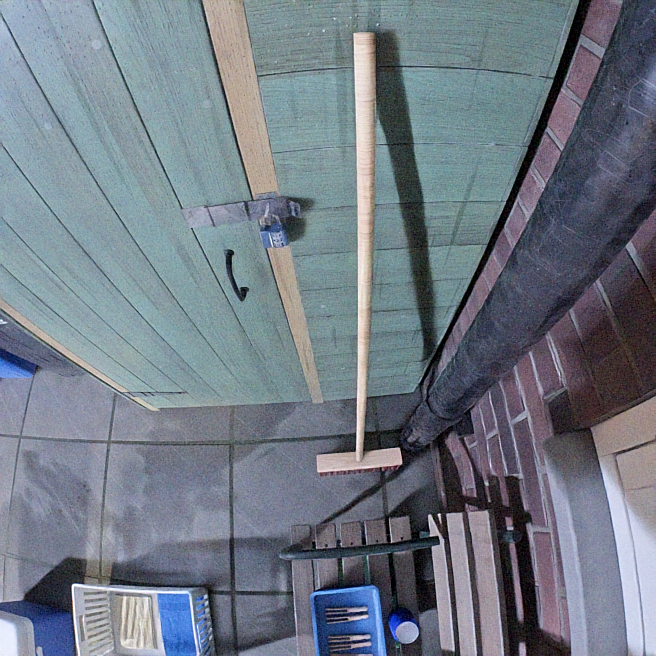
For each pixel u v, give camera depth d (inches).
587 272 12.71
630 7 5.77
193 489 52.55
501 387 28.61
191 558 47.15
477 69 14.21
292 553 27.19
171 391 50.46
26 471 53.62
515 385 25.87
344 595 31.01
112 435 57.28
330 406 58.55
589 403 16.77
